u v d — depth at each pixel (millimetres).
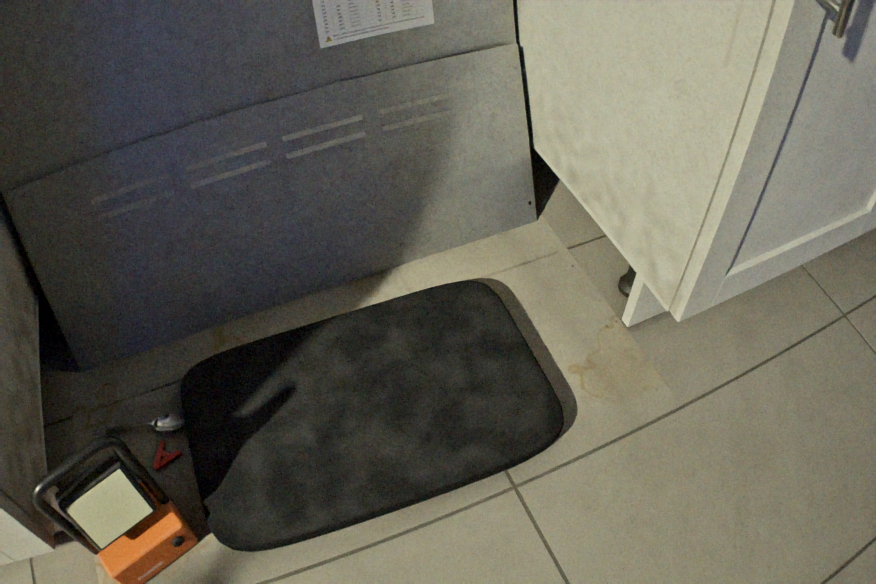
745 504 731
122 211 783
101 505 580
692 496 743
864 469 749
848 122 652
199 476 725
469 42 889
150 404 818
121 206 783
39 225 744
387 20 828
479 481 762
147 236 813
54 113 703
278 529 686
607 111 784
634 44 685
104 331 837
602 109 792
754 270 785
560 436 801
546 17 836
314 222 900
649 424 811
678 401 831
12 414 595
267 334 897
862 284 964
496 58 903
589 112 823
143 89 742
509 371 825
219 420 772
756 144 583
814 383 843
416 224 962
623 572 685
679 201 708
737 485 749
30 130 698
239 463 736
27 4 623
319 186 882
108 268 807
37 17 637
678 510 732
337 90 837
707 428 803
